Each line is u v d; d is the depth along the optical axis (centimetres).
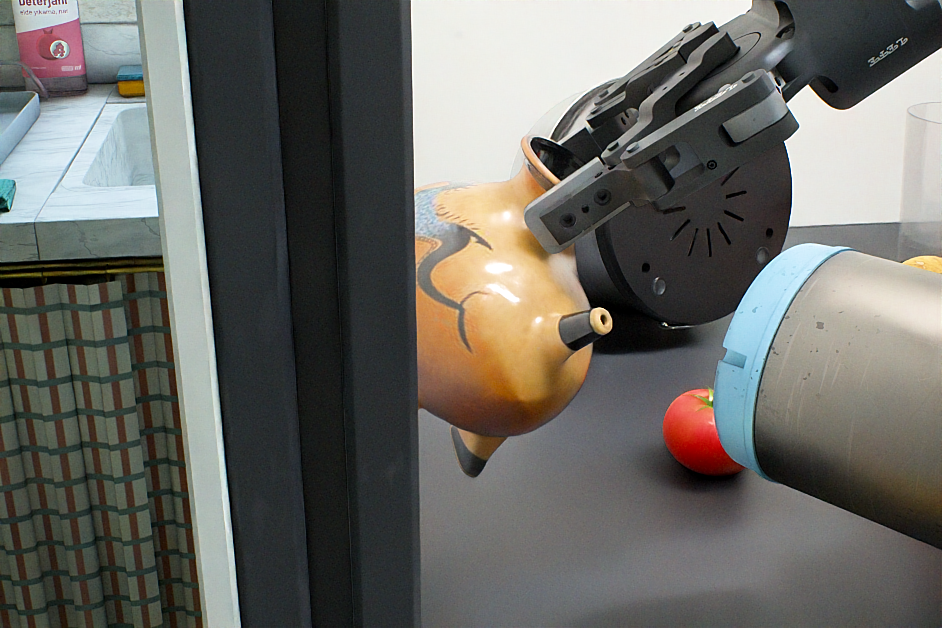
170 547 134.0
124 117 151.1
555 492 68.5
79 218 110.0
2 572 129.5
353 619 20.1
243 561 18.6
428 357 44.7
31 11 150.8
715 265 85.4
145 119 153.0
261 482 18.1
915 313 37.9
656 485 69.2
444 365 44.4
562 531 64.8
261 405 17.6
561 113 88.4
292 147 16.8
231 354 17.2
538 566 61.8
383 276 17.0
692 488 68.9
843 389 38.0
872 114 108.4
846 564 62.0
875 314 38.4
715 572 61.3
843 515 66.3
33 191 117.7
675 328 88.3
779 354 39.6
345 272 17.0
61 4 151.3
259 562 18.7
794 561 62.3
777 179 87.5
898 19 42.4
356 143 16.2
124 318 119.6
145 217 110.6
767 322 40.2
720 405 41.4
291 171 16.9
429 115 102.6
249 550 18.5
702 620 57.7
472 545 63.6
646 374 82.8
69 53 153.9
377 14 15.5
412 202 16.7
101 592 131.5
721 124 44.5
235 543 18.6
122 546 129.6
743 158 41.5
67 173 124.6
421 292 45.0
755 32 45.3
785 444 40.0
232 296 16.8
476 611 58.3
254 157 16.0
